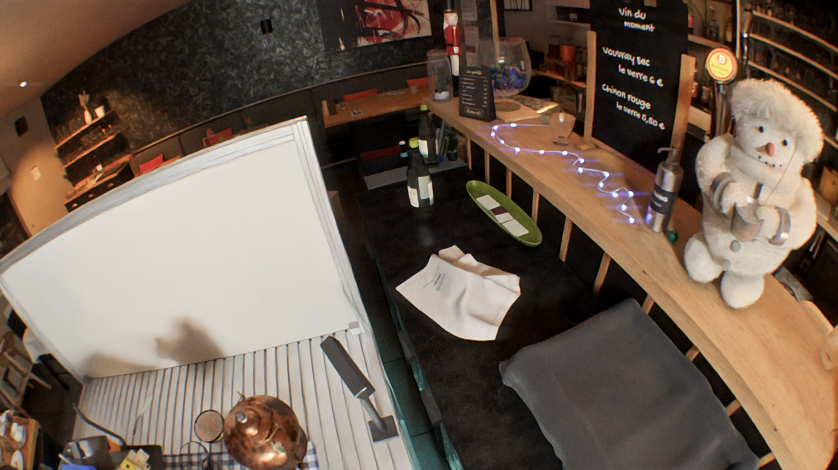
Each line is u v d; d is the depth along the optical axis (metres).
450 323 0.871
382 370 0.842
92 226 0.543
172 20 2.591
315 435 0.689
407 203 1.368
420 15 3.500
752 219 0.323
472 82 1.217
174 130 3.345
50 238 0.476
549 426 0.518
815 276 0.751
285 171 0.646
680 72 0.541
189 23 2.705
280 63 3.394
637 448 0.431
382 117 2.522
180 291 0.720
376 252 1.186
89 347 0.712
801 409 0.204
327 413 0.738
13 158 1.698
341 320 0.925
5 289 0.454
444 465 1.287
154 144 3.252
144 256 0.636
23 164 1.908
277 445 0.548
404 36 3.610
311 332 0.922
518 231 1.124
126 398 0.746
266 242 0.722
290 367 0.856
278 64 3.392
